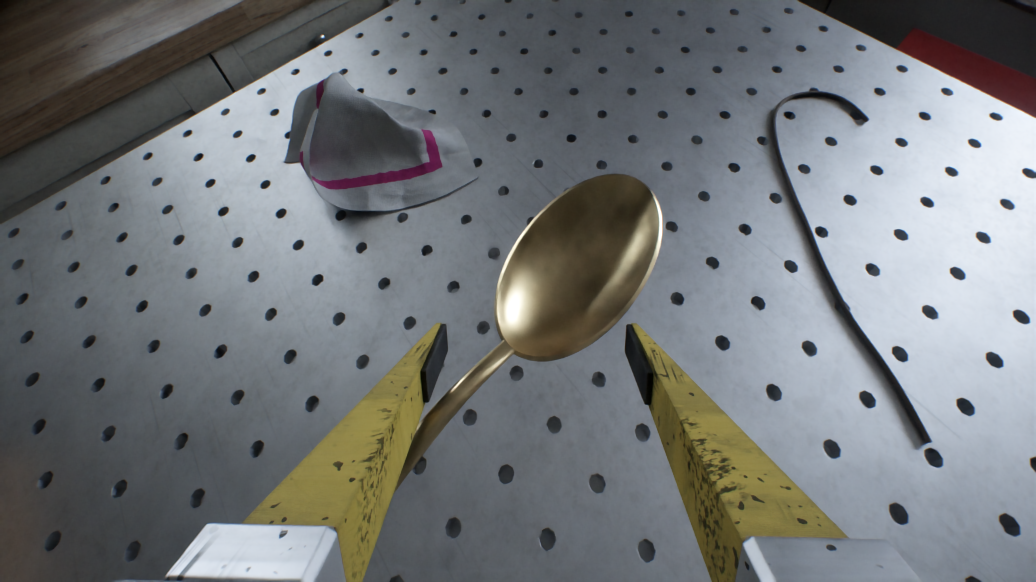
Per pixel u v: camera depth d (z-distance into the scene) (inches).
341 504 3.26
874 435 12.54
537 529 12.07
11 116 22.35
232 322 15.94
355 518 3.35
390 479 4.15
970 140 17.43
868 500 11.79
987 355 13.56
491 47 22.52
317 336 15.40
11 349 16.11
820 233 16.19
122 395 14.90
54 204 19.52
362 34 24.08
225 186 19.24
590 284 7.03
